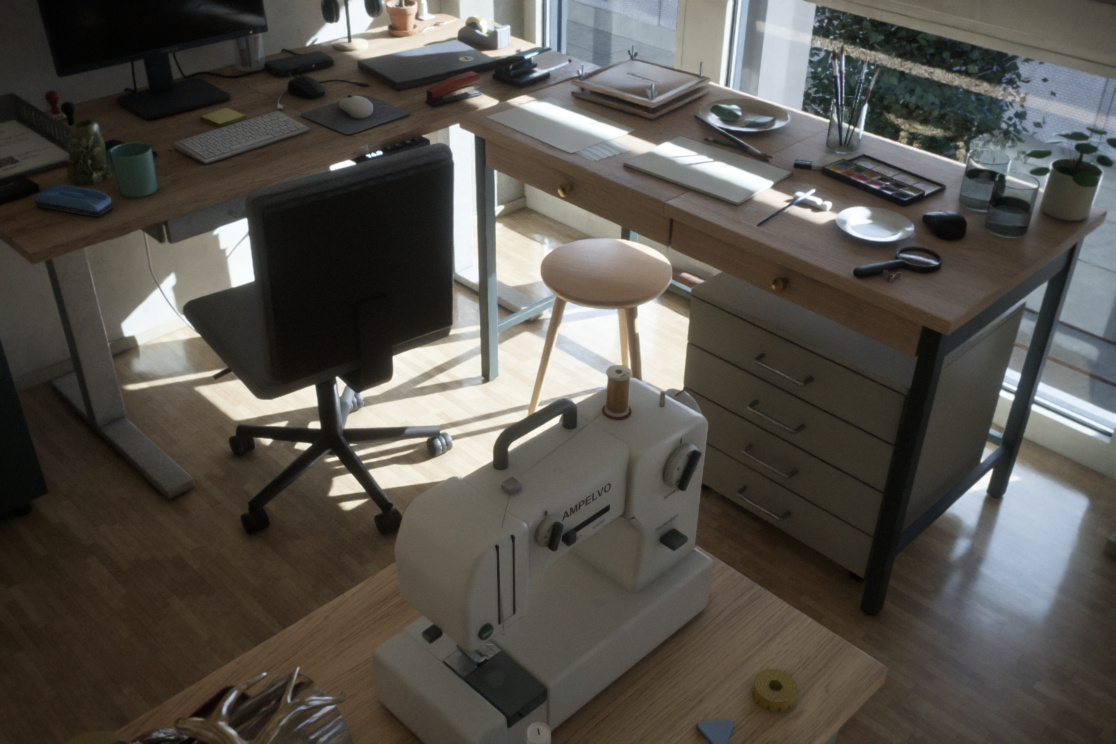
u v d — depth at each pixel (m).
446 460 2.794
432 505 1.089
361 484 2.586
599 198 2.470
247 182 2.391
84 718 2.126
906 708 2.174
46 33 2.498
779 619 1.362
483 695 1.157
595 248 2.785
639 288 2.621
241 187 2.383
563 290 2.608
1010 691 2.212
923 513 2.471
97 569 2.458
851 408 2.214
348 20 3.118
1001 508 2.672
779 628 1.350
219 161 2.481
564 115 2.683
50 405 2.964
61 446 2.819
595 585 1.287
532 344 3.248
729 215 2.246
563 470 1.136
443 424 2.919
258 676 1.099
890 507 2.211
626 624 1.239
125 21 2.596
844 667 1.301
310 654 1.306
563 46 3.791
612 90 2.710
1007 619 2.373
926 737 2.118
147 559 2.486
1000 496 2.688
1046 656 2.289
